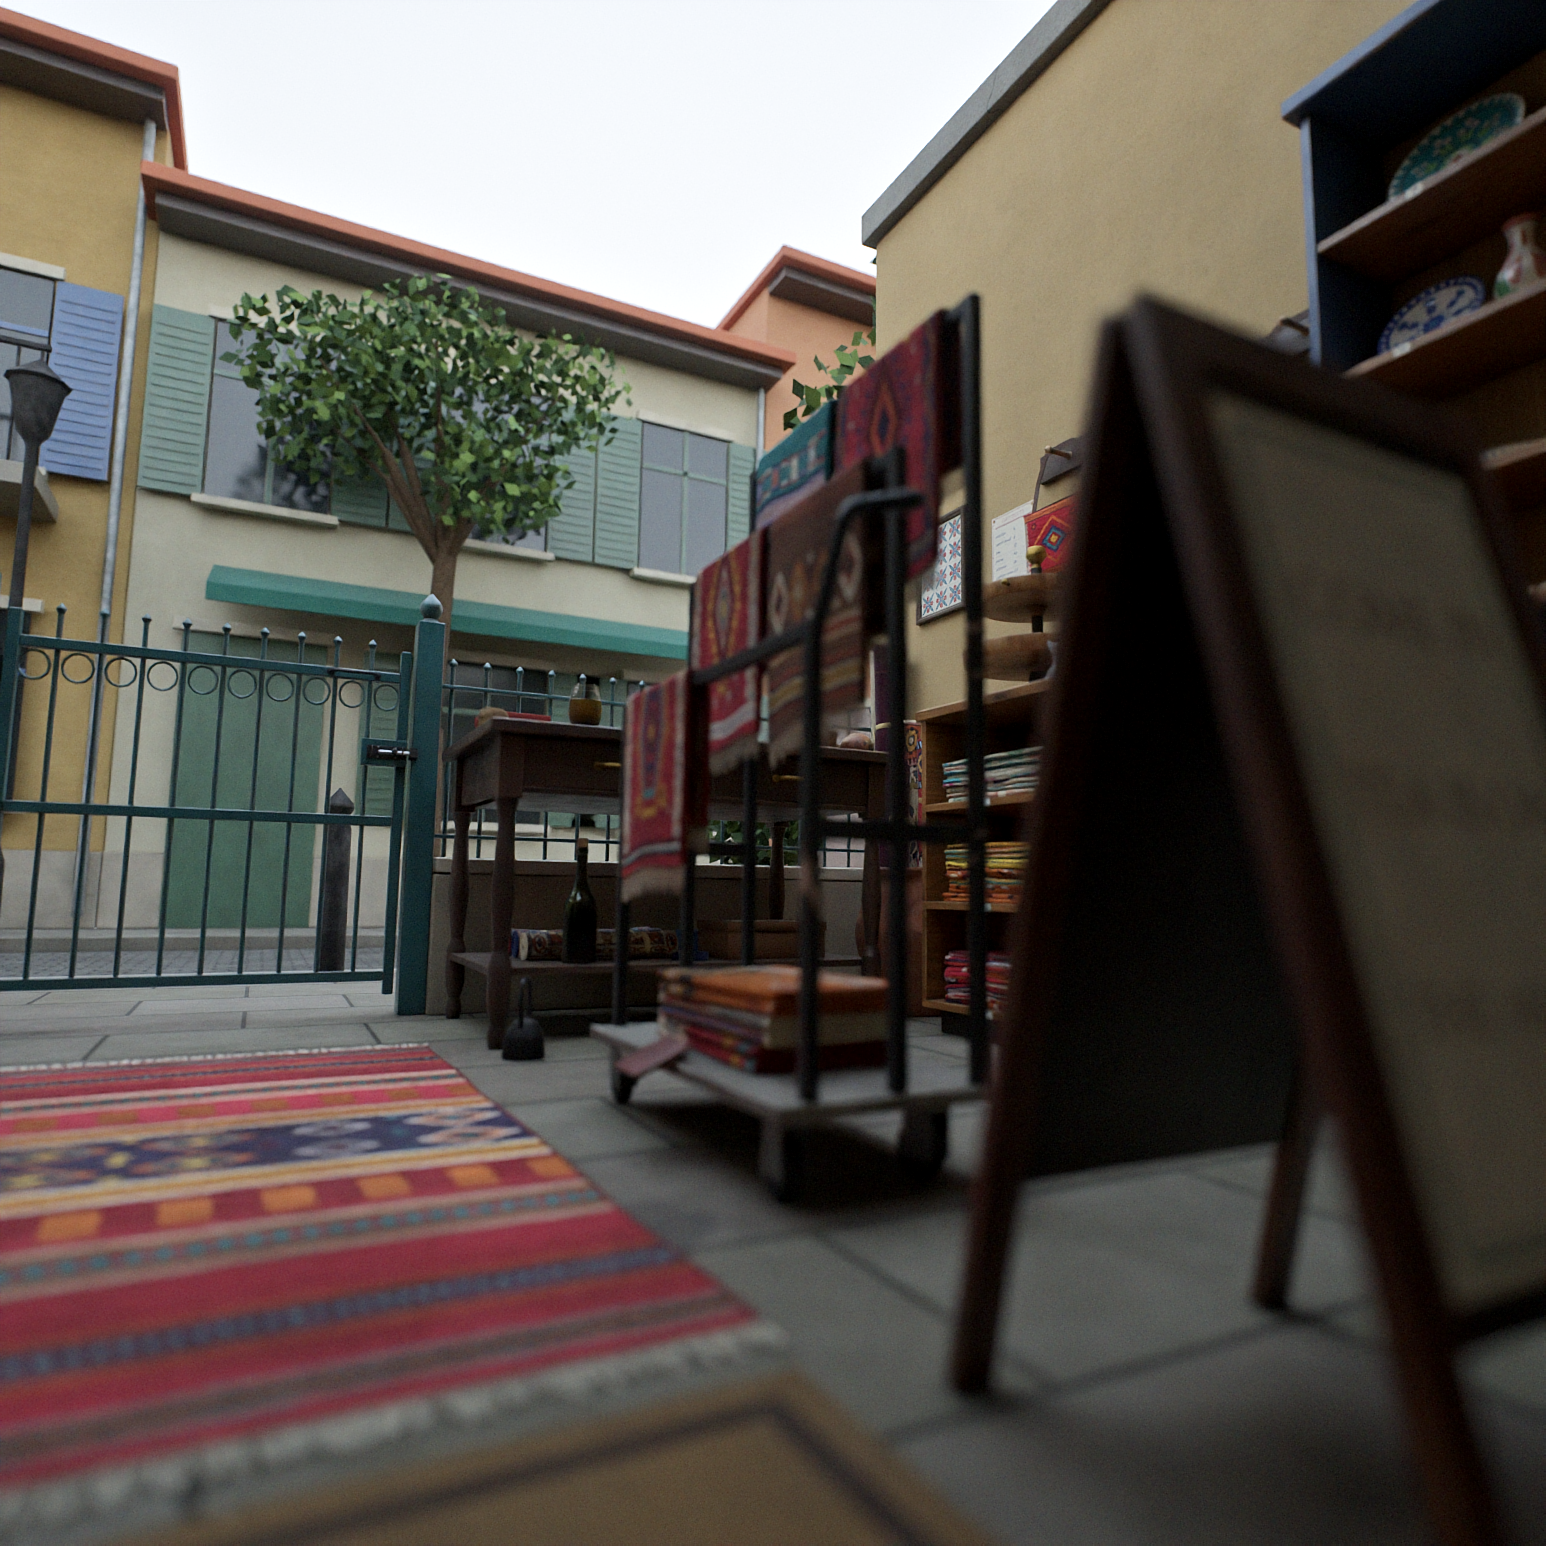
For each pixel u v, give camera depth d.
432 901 2.981
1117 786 0.767
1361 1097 0.516
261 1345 0.826
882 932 3.083
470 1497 0.622
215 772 2.799
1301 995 0.538
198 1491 0.635
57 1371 0.777
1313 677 0.628
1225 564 0.615
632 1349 0.830
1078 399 3.039
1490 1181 0.550
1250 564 0.627
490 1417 0.729
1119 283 2.918
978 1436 0.713
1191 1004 0.839
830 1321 0.899
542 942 2.637
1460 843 0.644
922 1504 0.621
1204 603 0.611
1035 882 0.736
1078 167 3.106
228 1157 1.385
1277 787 0.567
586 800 2.631
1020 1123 0.762
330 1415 0.719
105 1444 0.678
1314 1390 0.786
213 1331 0.850
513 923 3.076
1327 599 0.665
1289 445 0.707
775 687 1.583
